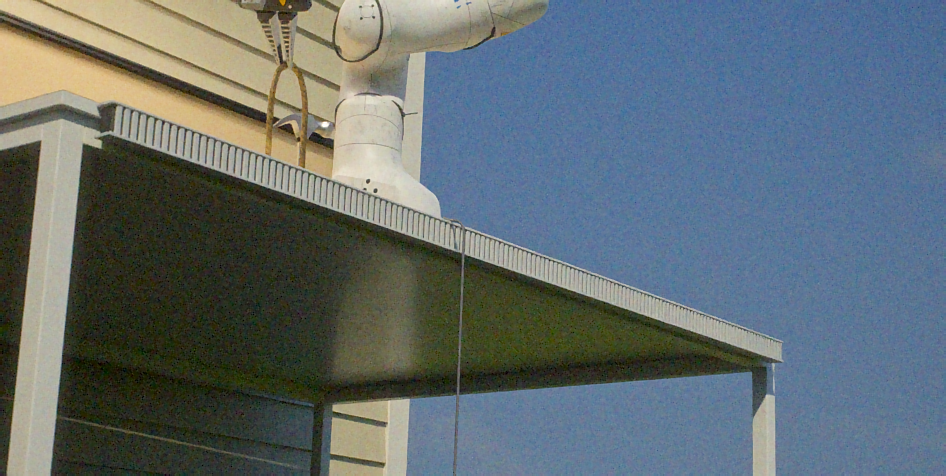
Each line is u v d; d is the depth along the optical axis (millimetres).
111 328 3283
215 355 3566
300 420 4182
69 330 3322
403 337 3270
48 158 1880
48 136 1889
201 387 3906
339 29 2516
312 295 2891
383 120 2530
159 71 3721
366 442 4390
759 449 3242
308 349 3449
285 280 2774
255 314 3084
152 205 2308
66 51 3531
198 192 2231
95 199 2286
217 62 4068
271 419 4091
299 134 2935
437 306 2950
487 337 3239
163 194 2247
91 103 1907
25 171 2156
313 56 4386
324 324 3161
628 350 3329
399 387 3864
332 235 2447
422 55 4790
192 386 3881
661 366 3425
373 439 4417
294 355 3530
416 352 3440
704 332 2995
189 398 3865
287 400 4140
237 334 3301
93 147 1916
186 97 3807
